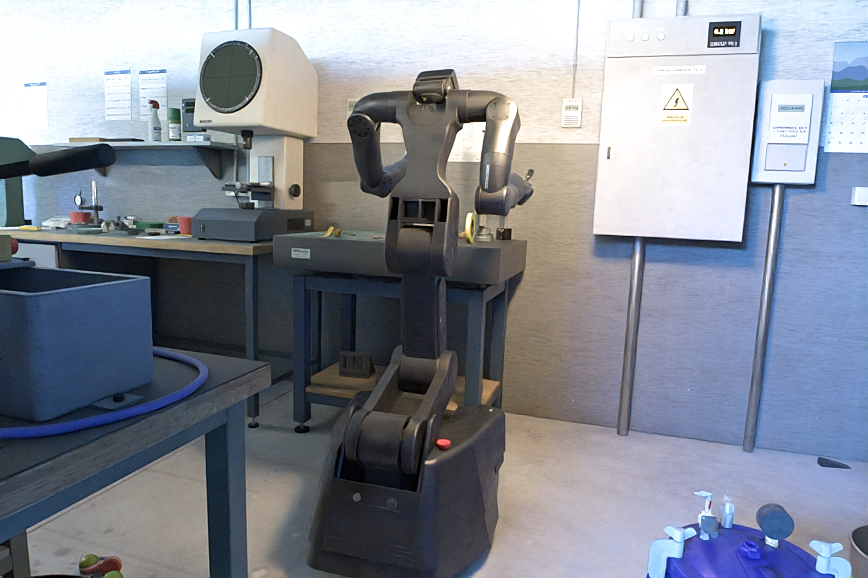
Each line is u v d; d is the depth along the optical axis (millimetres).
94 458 614
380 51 2954
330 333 3246
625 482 2255
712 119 2317
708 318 2616
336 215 3145
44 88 3703
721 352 2615
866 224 2373
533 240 2825
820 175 2405
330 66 3051
